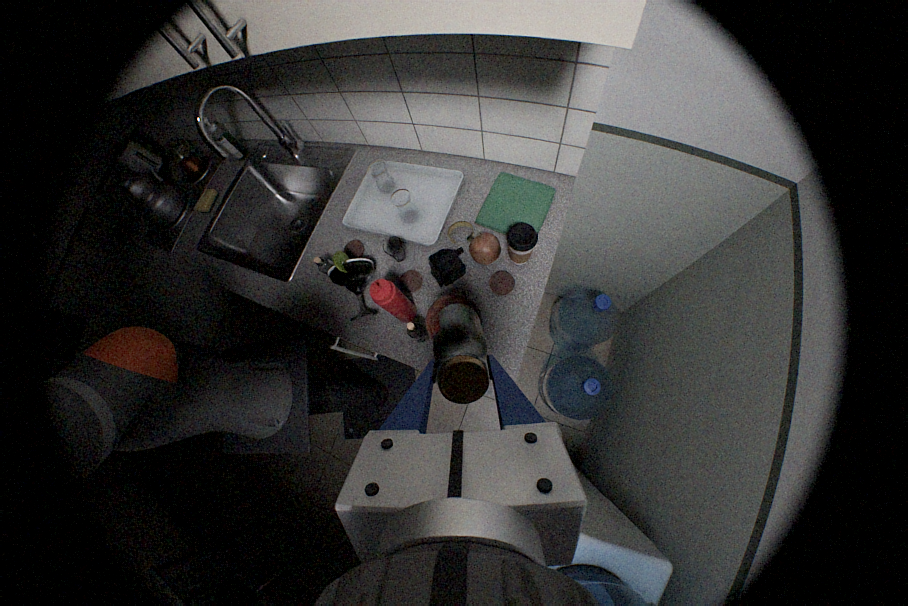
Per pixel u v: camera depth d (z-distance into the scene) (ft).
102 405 0.901
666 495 1.940
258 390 2.176
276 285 2.661
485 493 0.340
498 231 2.300
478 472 0.374
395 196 2.606
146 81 1.215
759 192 1.594
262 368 2.388
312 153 3.020
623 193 2.266
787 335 1.291
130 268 4.304
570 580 0.222
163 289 5.018
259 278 2.733
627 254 3.066
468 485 0.355
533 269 2.182
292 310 2.548
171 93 2.739
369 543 0.362
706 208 1.981
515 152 2.300
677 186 1.937
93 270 3.708
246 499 5.296
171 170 3.778
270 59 2.025
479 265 2.280
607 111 1.646
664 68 1.233
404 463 0.404
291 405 2.431
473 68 1.690
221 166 3.414
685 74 1.204
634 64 1.292
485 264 2.180
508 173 2.436
